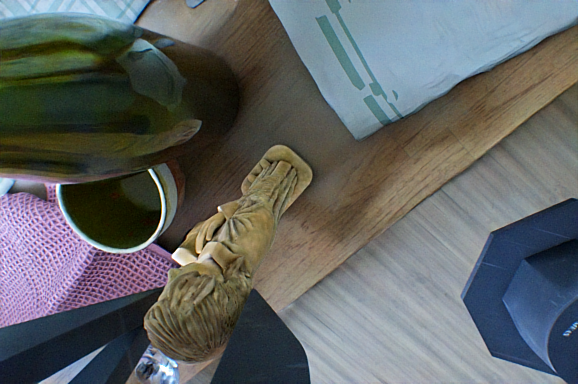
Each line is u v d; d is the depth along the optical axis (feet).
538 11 0.791
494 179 1.175
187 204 1.073
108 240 0.895
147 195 1.039
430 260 1.286
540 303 1.073
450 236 1.250
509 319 1.278
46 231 1.044
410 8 0.822
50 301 1.016
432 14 0.819
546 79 0.849
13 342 0.269
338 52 0.872
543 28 0.795
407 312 1.358
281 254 1.078
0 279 1.143
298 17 0.864
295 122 0.960
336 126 0.948
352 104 0.907
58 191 0.839
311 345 1.461
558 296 1.026
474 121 0.897
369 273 1.333
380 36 0.837
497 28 0.814
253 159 1.005
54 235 1.050
